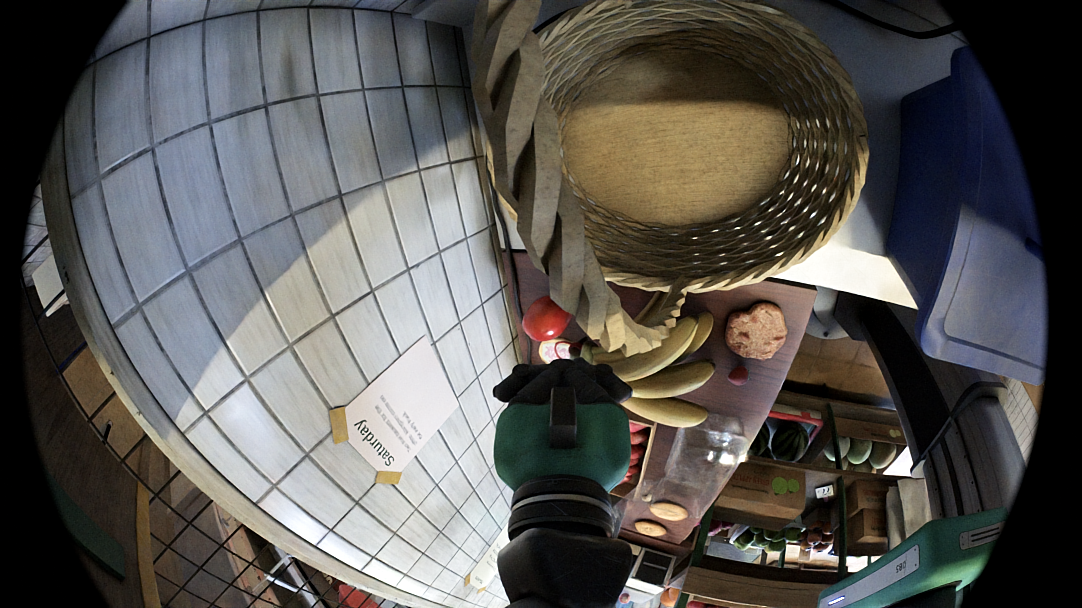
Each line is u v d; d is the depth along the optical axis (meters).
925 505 0.270
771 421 1.049
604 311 0.069
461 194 0.362
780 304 0.258
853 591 0.157
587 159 0.289
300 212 0.199
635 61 0.208
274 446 0.197
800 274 0.232
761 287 0.263
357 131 0.223
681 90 0.205
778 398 1.008
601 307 0.068
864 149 0.097
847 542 0.468
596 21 0.156
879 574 0.125
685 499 0.510
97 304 0.054
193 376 0.132
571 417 0.158
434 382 0.374
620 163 0.274
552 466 0.157
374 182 0.255
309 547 0.214
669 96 0.214
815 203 0.156
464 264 0.391
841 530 0.470
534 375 0.235
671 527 0.598
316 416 0.237
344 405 0.265
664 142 0.241
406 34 0.223
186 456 0.118
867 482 0.539
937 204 0.071
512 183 0.051
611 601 0.092
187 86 0.076
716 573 0.535
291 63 0.143
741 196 0.229
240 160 0.140
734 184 0.227
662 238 0.276
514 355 0.536
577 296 0.067
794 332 0.261
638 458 0.475
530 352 0.496
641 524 0.633
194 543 0.840
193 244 0.124
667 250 0.266
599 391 0.211
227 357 0.159
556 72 0.213
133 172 0.063
